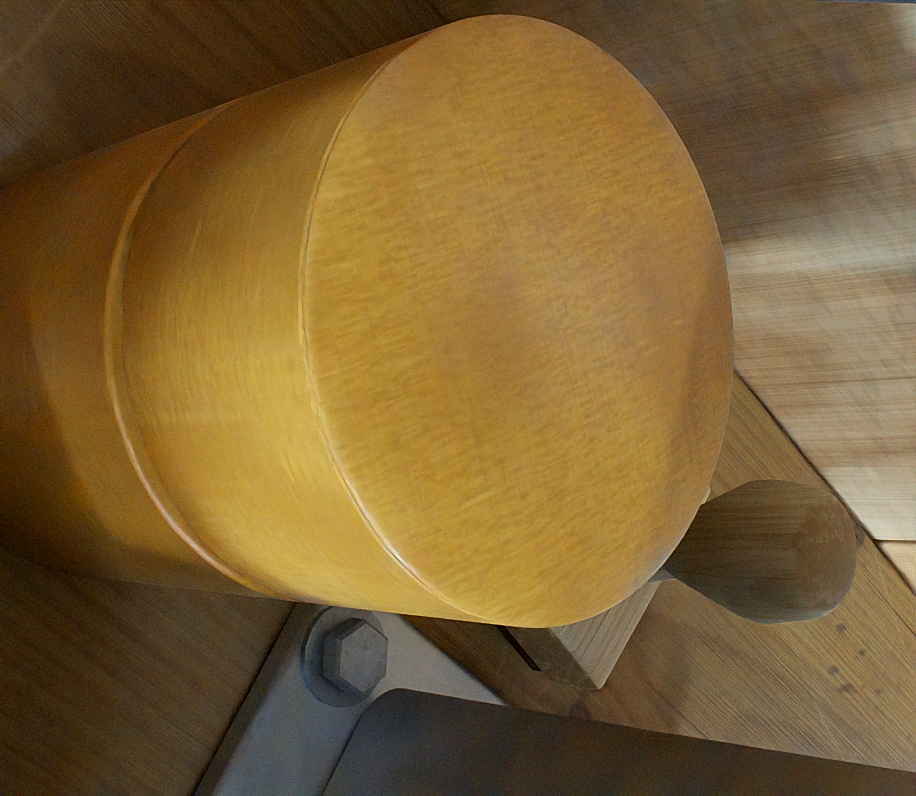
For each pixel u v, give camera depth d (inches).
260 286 6.06
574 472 6.73
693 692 14.45
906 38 10.48
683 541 11.62
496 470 6.39
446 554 6.22
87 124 10.01
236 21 10.94
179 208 6.77
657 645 14.08
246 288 6.14
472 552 6.31
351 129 5.99
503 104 6.54
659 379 7.20
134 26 10.31
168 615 10.29
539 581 6.59
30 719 9.51
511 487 6.45
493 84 6.52
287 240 5.95
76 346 7.30
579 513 6.76
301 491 6.20
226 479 6.58
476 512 6.31
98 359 7.13
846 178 12.06
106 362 7.08
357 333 5.92
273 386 6.03
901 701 17.28
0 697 9.37
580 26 11.95
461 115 6.36
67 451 7.62
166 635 10.27
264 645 10.86
